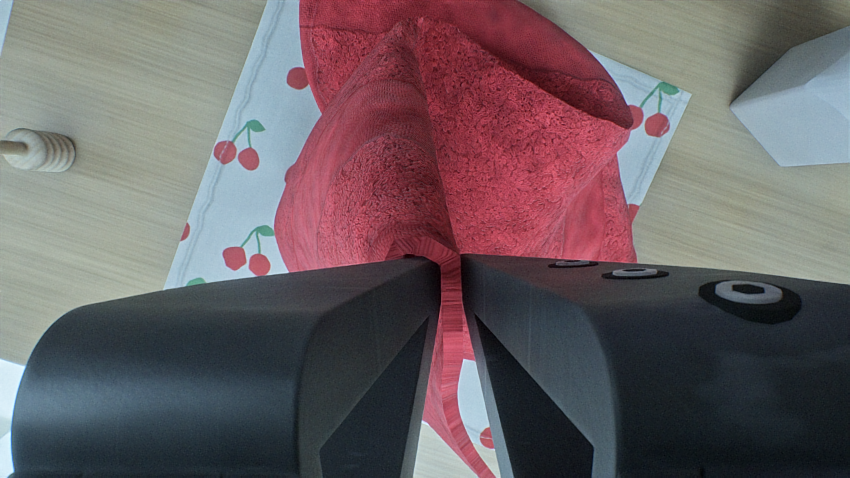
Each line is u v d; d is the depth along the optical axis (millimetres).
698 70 283
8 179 286
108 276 292
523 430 73
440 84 201
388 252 99
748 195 290
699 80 284
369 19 212
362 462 71
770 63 283
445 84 200
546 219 211
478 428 302
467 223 210
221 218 288
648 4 280
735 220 292
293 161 286
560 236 242
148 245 290
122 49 280
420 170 117
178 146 285
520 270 65
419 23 188
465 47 195
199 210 288
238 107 283
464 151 199
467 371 298
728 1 280
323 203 149
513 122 191
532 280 54
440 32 195
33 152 259
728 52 282
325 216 148
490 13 215
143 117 283
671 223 292
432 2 210
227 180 286
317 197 156
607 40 281
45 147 261
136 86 282
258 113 283
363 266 80
